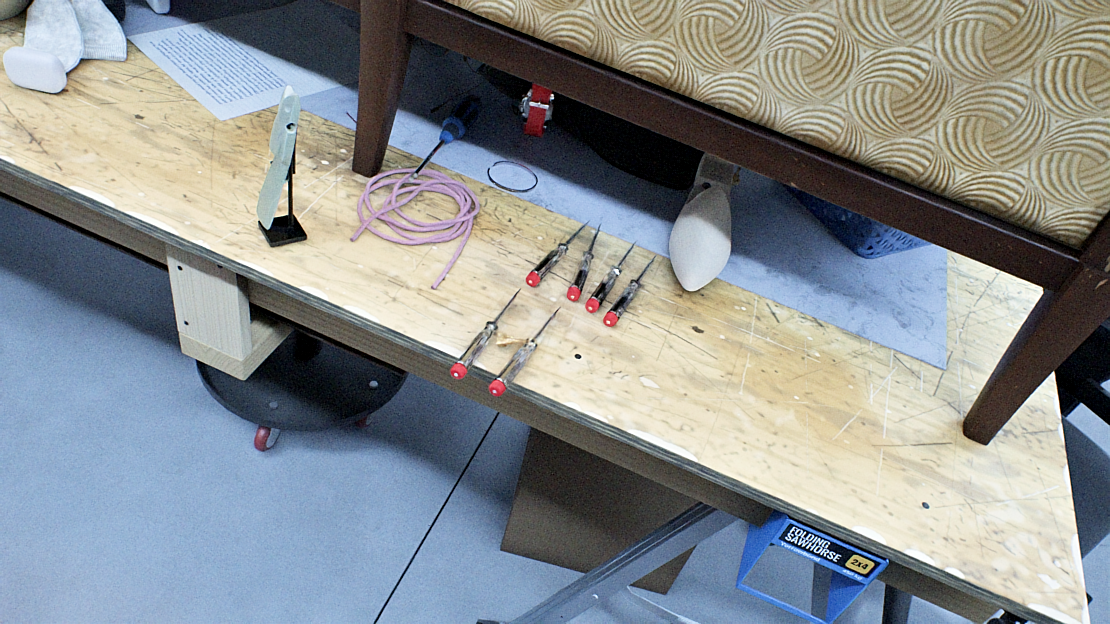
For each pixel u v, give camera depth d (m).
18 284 1.650
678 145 1.138
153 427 1.483
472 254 0.890
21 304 1.616
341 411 1.486
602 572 1.144
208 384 1.444
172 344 1.624
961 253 0.762
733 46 0.733
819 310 0.945
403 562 1.399
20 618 1.209
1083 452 1.347
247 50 1.085
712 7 0.720
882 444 0.815
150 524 1.353
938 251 1.091
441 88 1.121
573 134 1.086
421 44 1.198
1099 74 0.640
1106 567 1.722
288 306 0.897
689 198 1.002
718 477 0.752
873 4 0.670
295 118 0.751
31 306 1.618
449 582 1.391
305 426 1.431
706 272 0.911
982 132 0.699
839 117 0.735
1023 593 0.721
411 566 1.397
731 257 0.983
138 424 1.481
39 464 1.387
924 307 0.993
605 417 0.764
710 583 1.495
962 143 0.711
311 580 1.343
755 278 0.963
